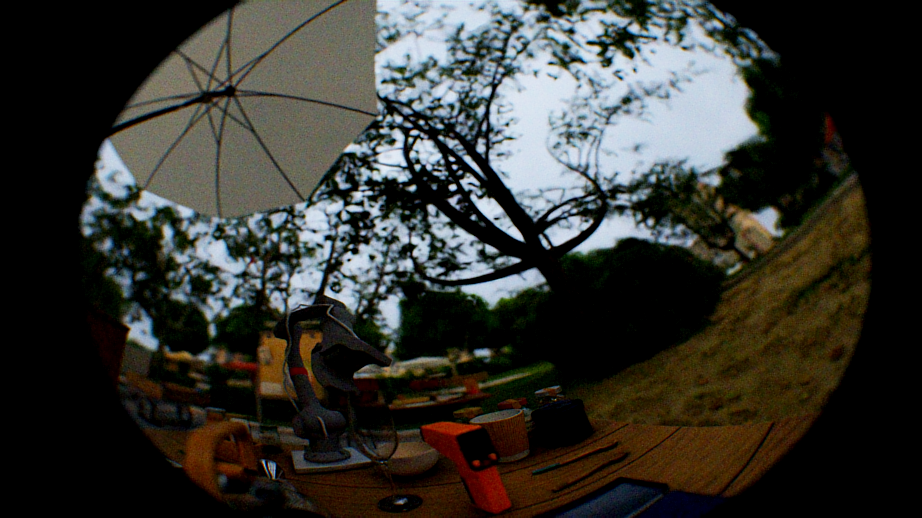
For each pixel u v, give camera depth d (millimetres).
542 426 282
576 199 4128
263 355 1377
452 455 144
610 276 3725
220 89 348
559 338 4382
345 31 318
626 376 2055
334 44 370
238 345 12391
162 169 396
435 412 2818
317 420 263
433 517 69
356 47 409
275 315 4450
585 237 4380
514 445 239
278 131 720
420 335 18470
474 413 354
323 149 856
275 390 1181
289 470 124
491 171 3088
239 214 963
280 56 343
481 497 96
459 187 4008
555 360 4002
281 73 438
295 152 840
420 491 132
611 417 1112
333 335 311
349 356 297
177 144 389
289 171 926
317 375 230
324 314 434
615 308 3127
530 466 185
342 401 1160
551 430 266
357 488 121
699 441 82
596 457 157
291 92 561
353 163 3977
